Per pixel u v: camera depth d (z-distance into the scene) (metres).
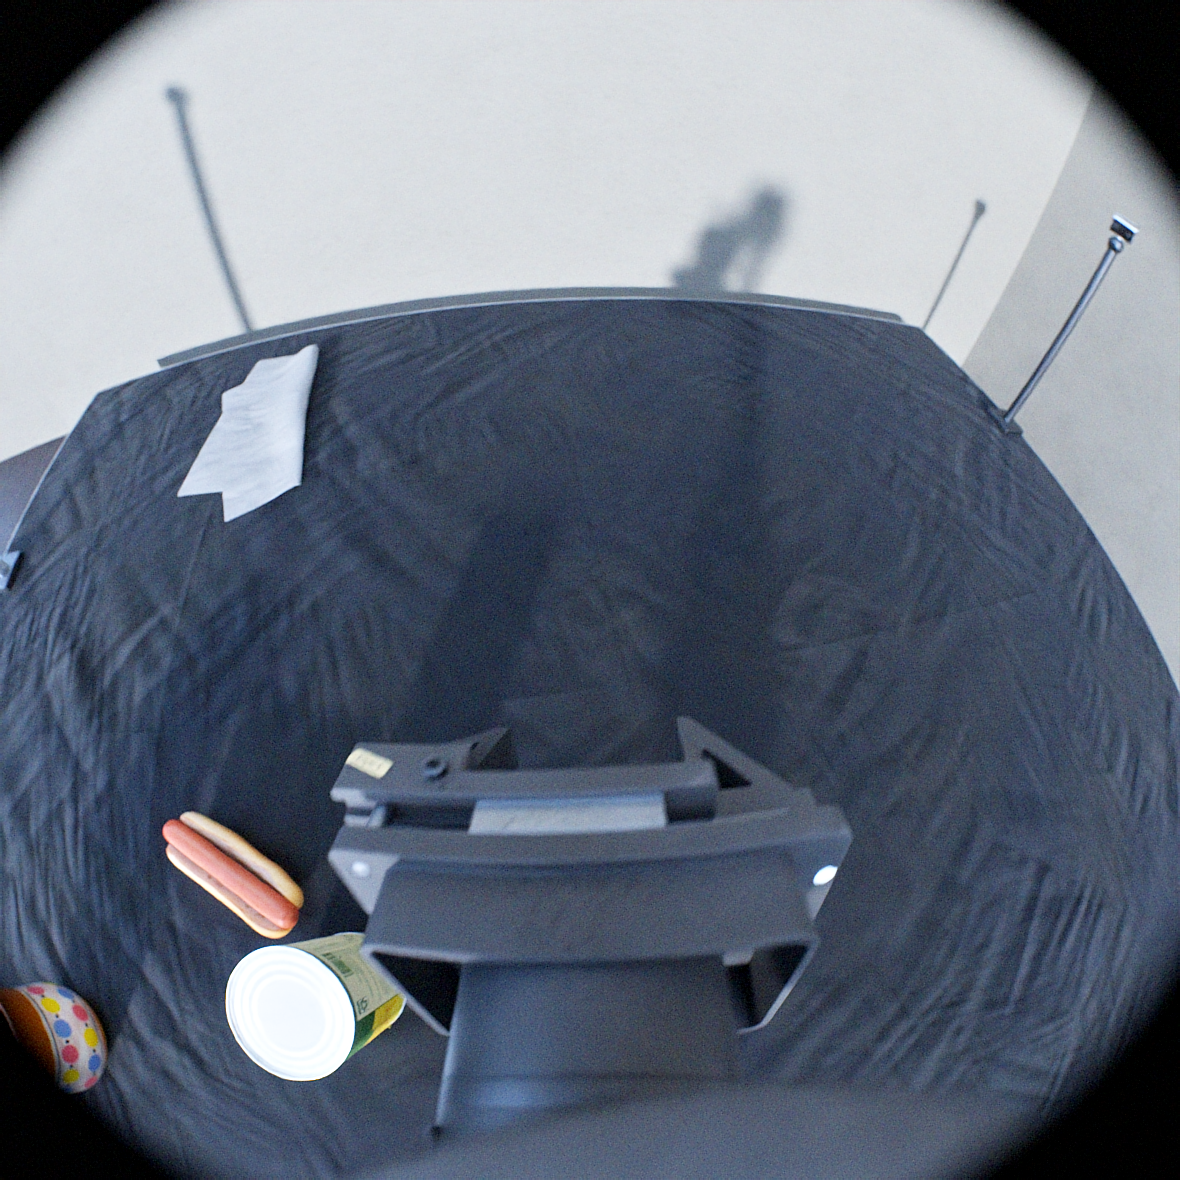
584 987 0.065
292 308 0.744
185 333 0.705
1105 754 0.349
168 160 0.438
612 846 0.085
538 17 0.420
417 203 0.648
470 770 0.111
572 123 0.577
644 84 0.529
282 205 0.581
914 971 0.259
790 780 0.348
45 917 0.215
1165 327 0.477
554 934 0.072
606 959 0.067
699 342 0.680
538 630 0.409
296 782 0.325
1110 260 0.364
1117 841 0.294
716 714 0.376
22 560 0.409
